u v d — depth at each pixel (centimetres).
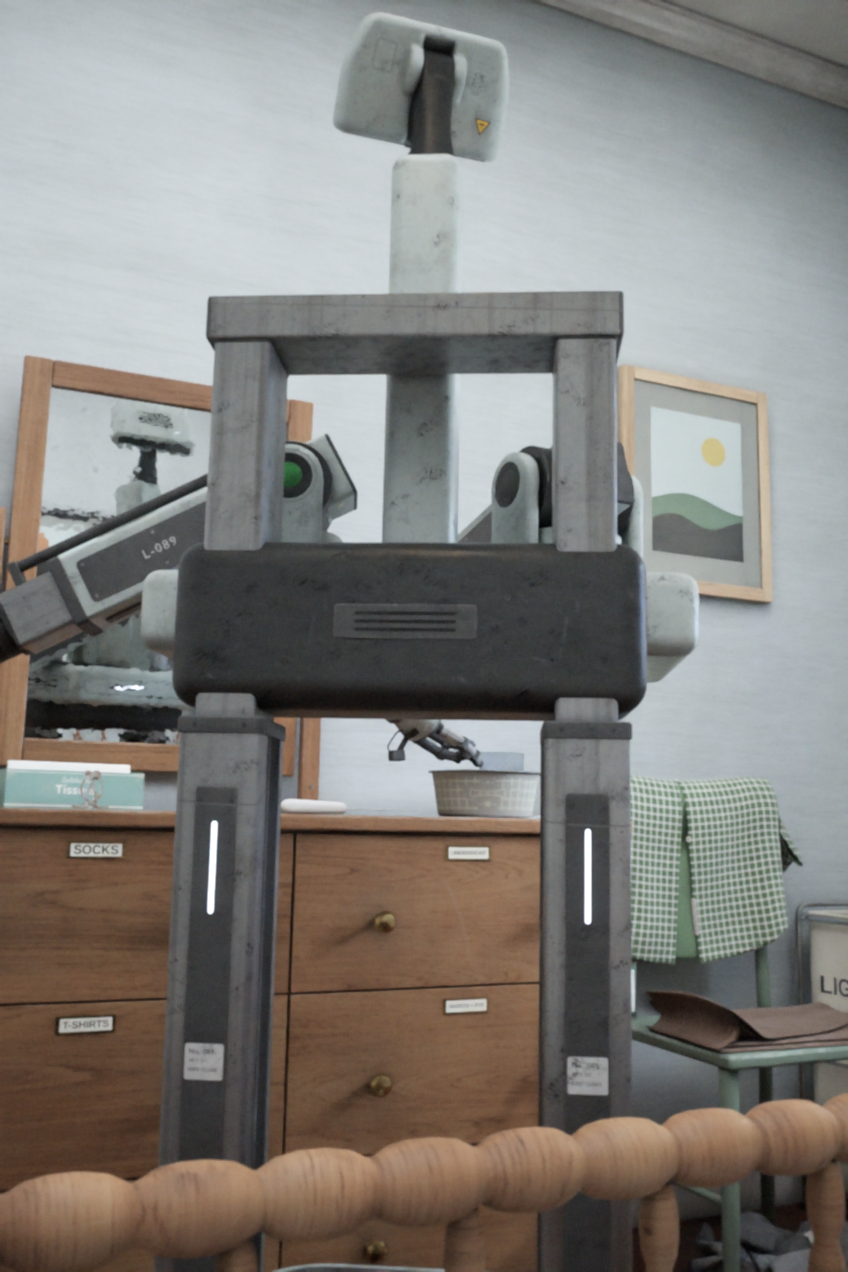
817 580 286.3
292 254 239.5
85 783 185.0
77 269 220.6
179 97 233.9
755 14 287.7
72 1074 157.9
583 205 272.2
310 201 242.9
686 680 265.9
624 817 107.4
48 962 158.6
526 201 265.6
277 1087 169.1
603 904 106.1
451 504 126.9
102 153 225.6
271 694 113.2
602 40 281.5
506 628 112.0
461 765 239.7
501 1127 182.6
